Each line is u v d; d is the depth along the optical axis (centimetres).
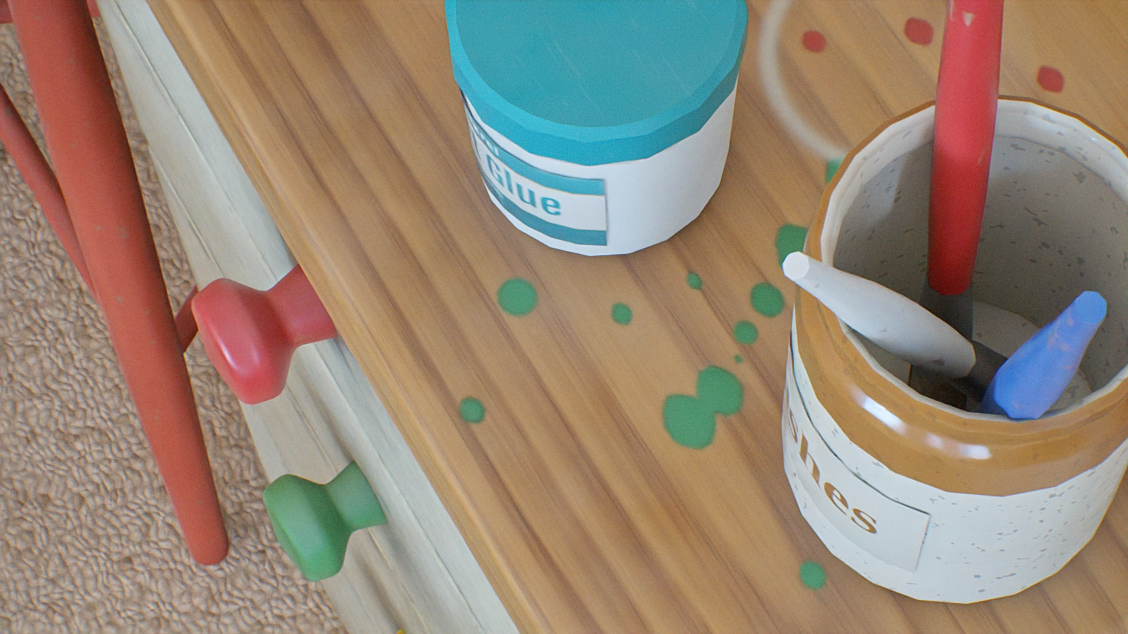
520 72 58.7
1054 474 53.0
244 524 158.0
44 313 164.3
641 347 63.2
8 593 156.6
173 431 143.7
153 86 92.0
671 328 63.4
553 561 61.0
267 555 157.1
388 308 63.9
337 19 67.3
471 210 64.9
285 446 116.7
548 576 60.9
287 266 80.4
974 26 51.1
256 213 81.2
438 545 79.9
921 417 51.6
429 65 66.6
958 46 51.7
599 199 60.9
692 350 63.1
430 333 63.5
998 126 54.6
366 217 64.9
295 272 76.7
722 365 62.9
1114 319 58.3
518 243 64.5
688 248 64.3
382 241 64.6
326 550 89.1
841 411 53.7
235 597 156.0
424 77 66.5
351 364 77.5
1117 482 57.9
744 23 59.2
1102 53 66.2
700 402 62.5
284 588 156.2
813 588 60.5
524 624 61.9
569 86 58.5
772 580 60.7
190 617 155.6
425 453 63.1
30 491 159.3
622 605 60.5
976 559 57.0
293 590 156.1
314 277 66.3
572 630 60.3
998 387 50.7
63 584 156.7
